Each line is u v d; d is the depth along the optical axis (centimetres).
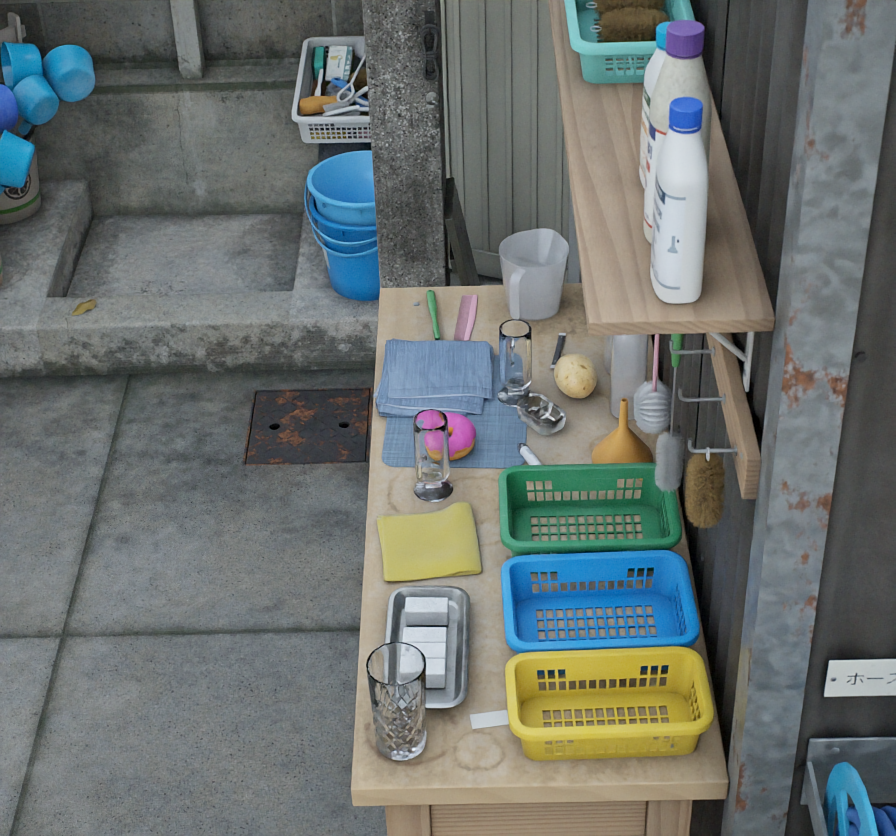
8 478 392.0
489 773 219.5
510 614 233.2
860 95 154.3
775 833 216.6
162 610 354.5
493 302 309.3
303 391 416.1
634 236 190.6
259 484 387.2
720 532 227.0
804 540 186.6
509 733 224.9
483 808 226.5
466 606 241.7
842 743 206.2
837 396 174.8
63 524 378.1
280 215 481.3
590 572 243.2
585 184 200.6
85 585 361.6
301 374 421.8
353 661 340.7
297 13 459.0
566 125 212.8
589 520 259.3
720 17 215.0
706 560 240.6
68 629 351.1
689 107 168.8
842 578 191.9
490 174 408.3
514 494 260.5
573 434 276.8
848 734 207.6
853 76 153.1
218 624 350.6
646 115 193.5
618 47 217.1
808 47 156.5
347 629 348.7
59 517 380.1
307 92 451.3
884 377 175.8
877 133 156.6
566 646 227.8
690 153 170.1
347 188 424.5
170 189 478.1
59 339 418.0
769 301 179.0
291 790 314.2
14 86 430.6
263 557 367.0
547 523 258.7
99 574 364.3
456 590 244.6
